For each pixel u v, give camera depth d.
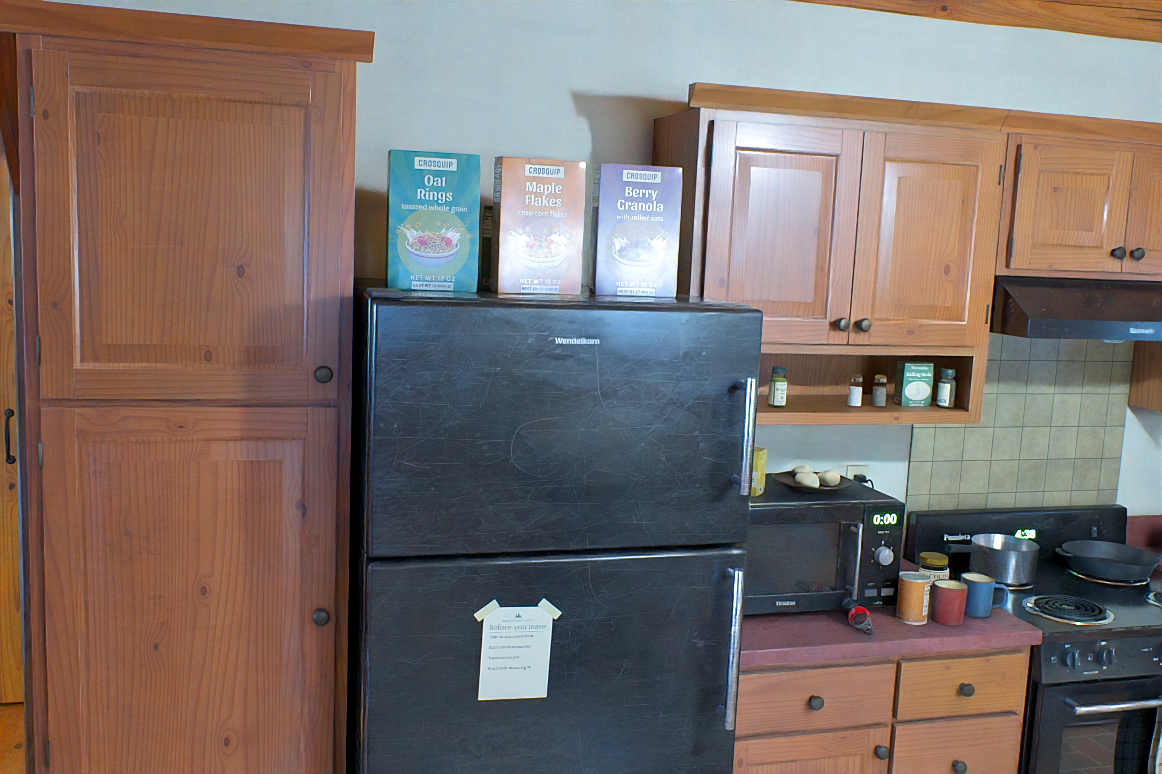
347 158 2.160
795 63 3.033
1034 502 3.457
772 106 2.680
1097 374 3.454
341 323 2.203
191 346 2.113
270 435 2.177
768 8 2.988
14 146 2.439
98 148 2.018
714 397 2.264
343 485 2.251
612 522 2.241
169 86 2.035
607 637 2.275
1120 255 2.974
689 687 2.345
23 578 2.672
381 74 2.733
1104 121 2.922
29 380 2.059
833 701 2.632
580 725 2.287
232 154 2.083
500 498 2.168
